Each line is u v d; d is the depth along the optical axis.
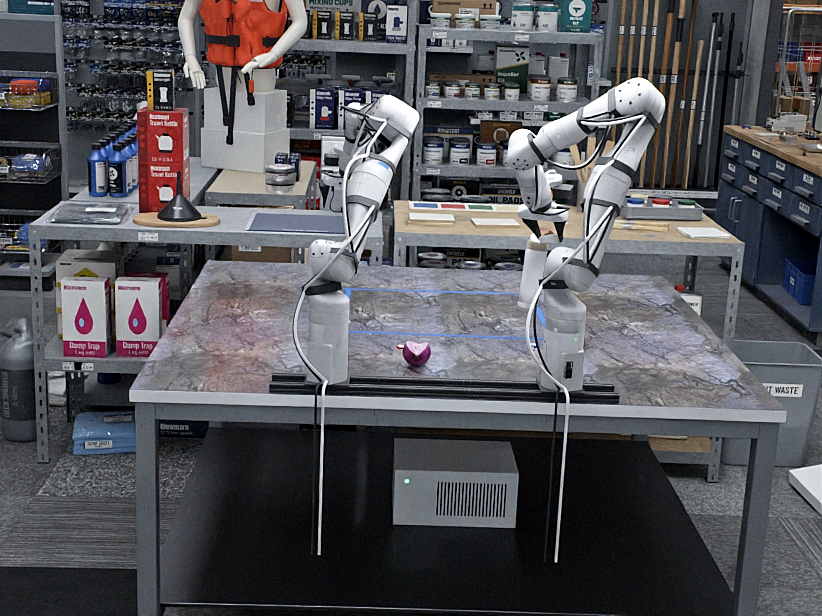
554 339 2.815
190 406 2.838
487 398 2.845
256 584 3.126
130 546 3.809
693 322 3.554
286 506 3.579
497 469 3.475
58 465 4.393
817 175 6.087
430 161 6.215
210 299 3.596
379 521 3.505
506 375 3.018
